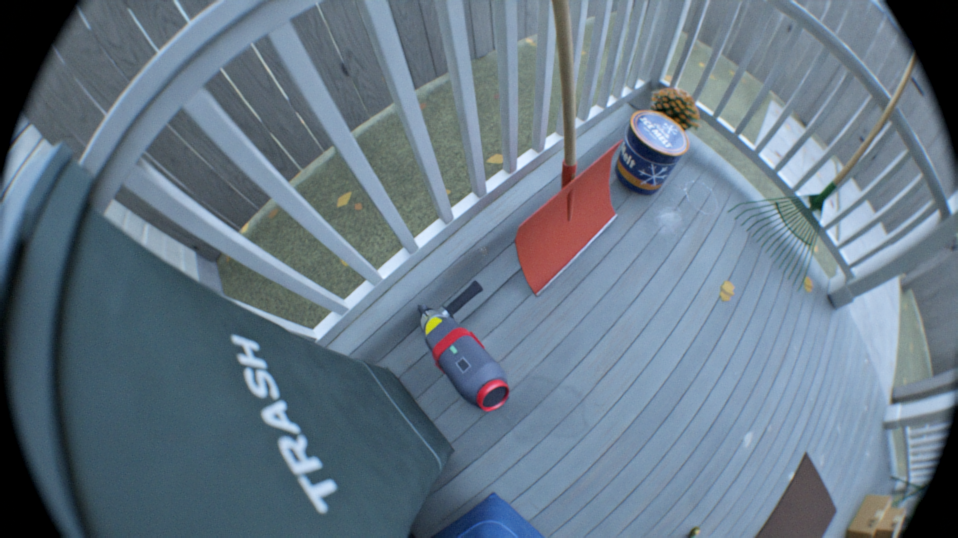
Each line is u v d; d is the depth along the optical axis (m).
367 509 0.237
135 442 0.066
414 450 0.503
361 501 0.241
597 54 0.643
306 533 0.145
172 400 0.118
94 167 0.093
